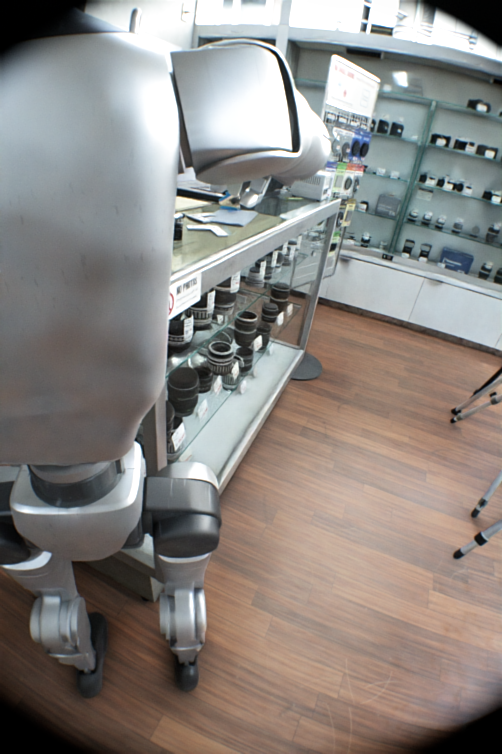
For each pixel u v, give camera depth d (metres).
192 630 0.587
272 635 0.916
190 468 0.469
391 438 1.643
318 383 1.936
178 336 0.710
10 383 0.227
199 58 0.174
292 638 0.914
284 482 1.356
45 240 0.177
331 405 1.790
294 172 0.312
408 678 0.847
